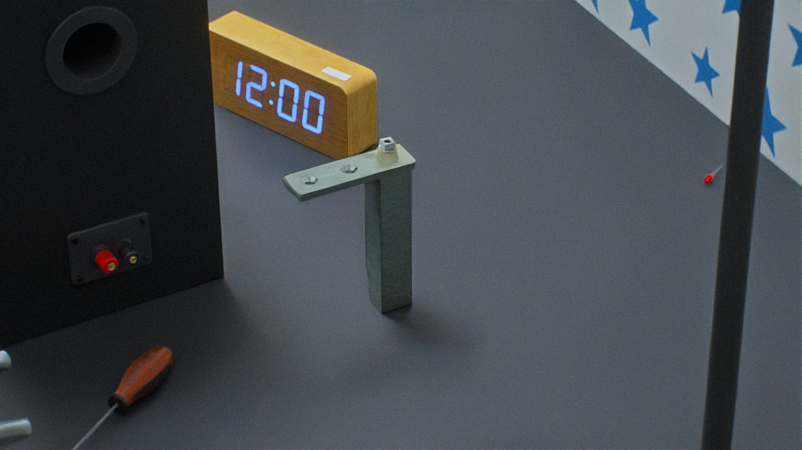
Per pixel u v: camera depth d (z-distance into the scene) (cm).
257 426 177.4
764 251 197.0
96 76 177.3
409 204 184.9
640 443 175.5
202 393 180.8
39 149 178.0
